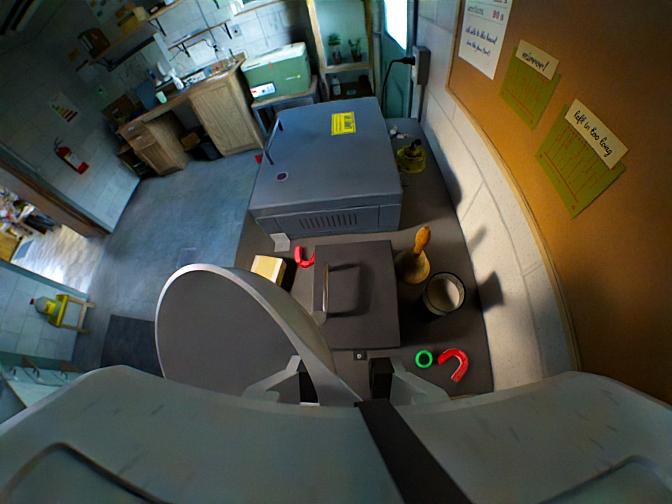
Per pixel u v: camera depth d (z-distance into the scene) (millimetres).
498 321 343
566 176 163
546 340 214
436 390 69
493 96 262
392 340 317
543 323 224
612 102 90
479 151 365
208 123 1819
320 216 461
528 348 250
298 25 1424
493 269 365
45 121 1101
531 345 244
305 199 419
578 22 86
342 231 515
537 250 240
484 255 398
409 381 78
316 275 386
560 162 167
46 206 1463
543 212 211
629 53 60
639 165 82
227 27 1346
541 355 220
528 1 124
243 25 1361
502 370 313
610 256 120
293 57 1389
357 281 370
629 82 70
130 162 2316
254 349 175
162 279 1631
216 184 2066
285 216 459
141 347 1356
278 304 95
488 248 380
